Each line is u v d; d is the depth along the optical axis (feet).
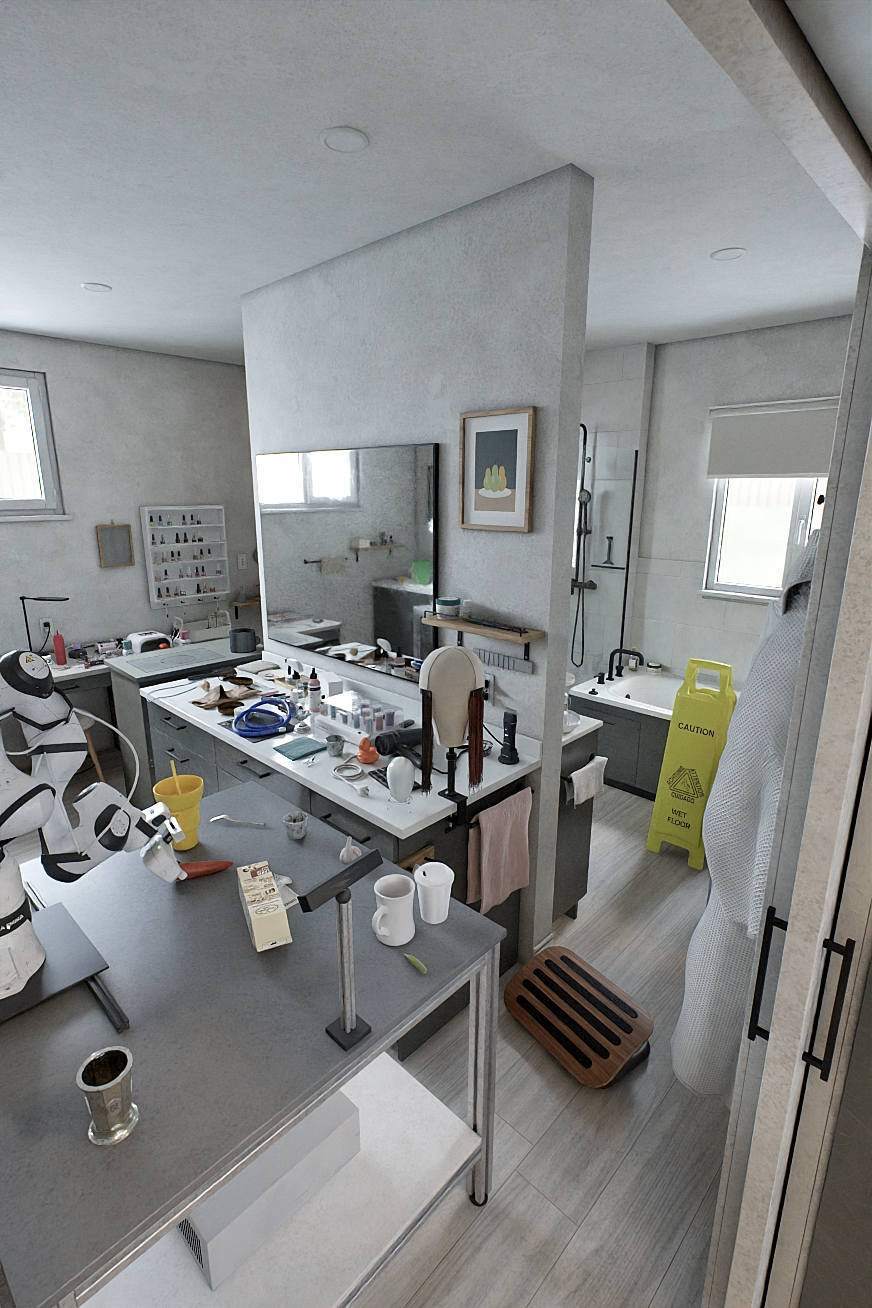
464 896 6.791
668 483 13.036
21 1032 3.744
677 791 9.977
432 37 4.042
